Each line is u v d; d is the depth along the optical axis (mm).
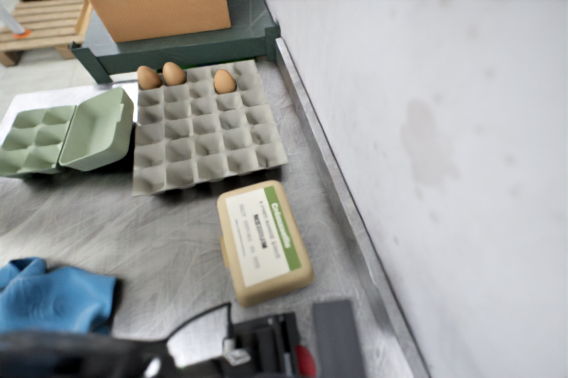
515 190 125
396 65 193
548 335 125
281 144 408
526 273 129
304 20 382
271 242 282
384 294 276
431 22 153
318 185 404
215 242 351
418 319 244
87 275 306
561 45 96
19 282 277
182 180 399
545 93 104
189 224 364
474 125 139
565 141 101
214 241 352
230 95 471
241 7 615
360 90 258
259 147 407
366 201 303
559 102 100
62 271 302
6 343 110
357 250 313
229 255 276
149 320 300
